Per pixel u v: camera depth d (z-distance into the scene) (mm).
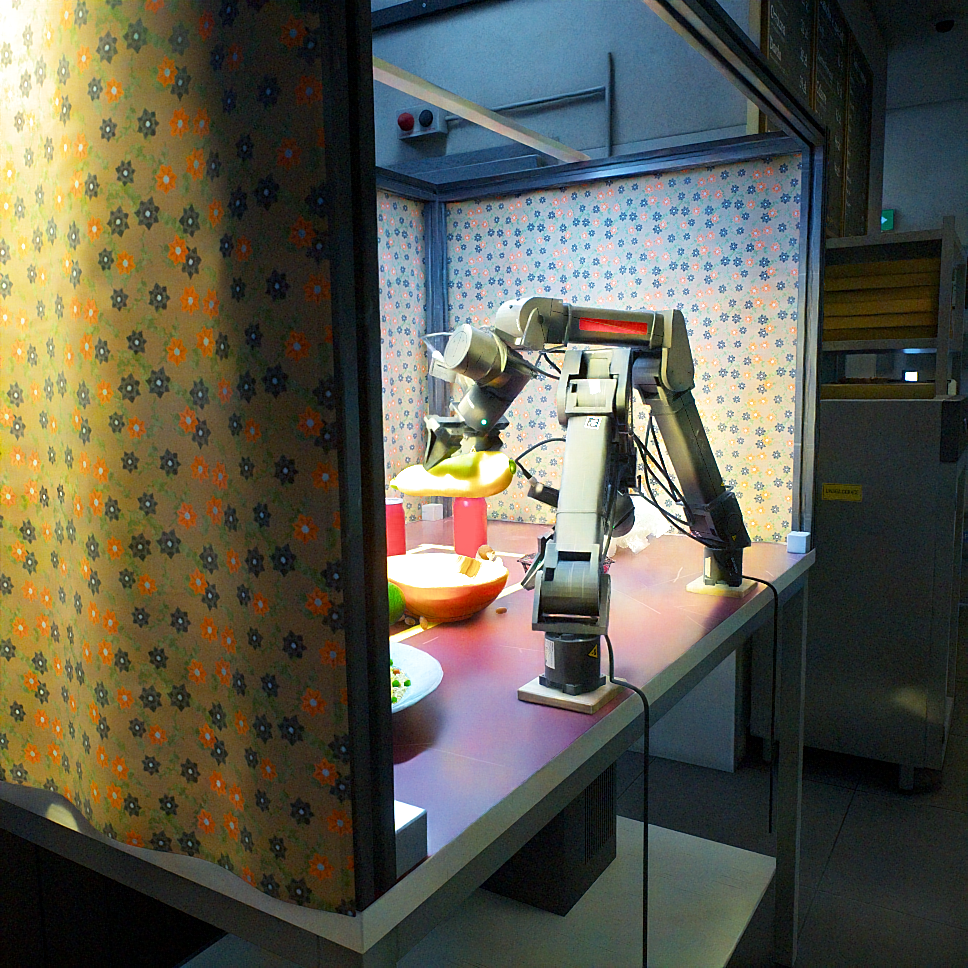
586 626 944
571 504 1015
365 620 586
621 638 1180
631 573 1563
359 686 570
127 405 622
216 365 581
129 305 610
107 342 622
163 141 583
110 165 602
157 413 614
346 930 594
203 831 648
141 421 619
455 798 740
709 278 1831
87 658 682
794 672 1771
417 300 2149
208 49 550
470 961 1559
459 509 1707
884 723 2613
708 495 1363
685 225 1850
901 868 2241
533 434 2090
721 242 1807
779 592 1529
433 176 3057
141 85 584
